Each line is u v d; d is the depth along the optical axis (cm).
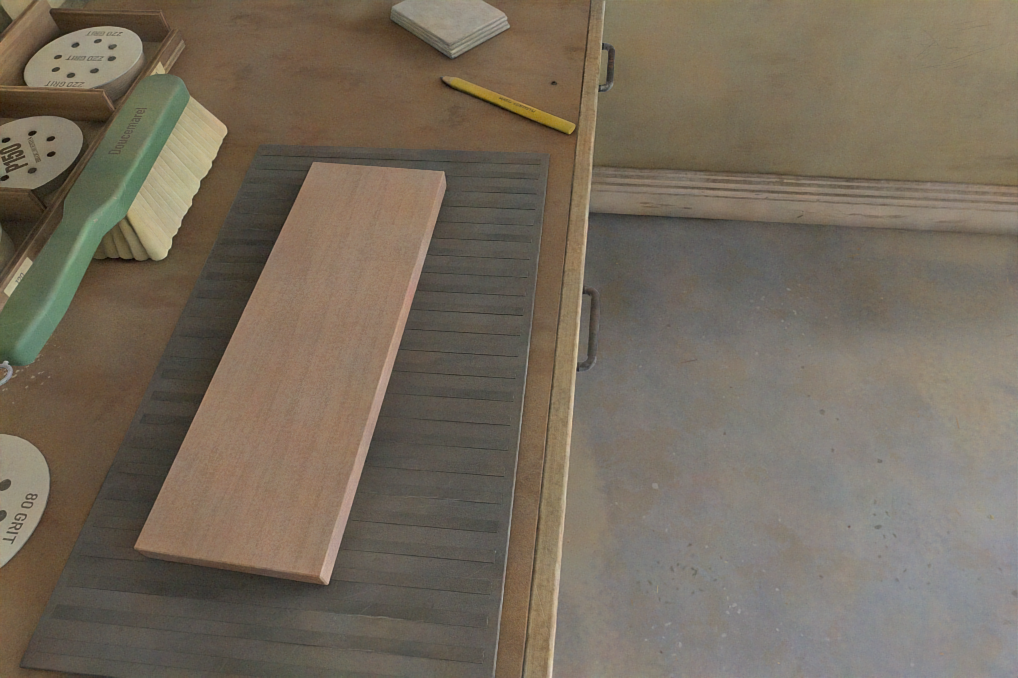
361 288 58.2
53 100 73.5
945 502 137.4
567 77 77.2
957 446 144.0
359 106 76.1
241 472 49.1
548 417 53.3
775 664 122.3
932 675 120.2
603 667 123.4
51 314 52.5
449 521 48.3
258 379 53.5
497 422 52.5
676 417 151.0
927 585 128.6
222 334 58.5
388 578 46.2
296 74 80.0
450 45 79.5
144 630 45.1
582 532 137.4
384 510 49.0
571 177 68.0
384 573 46.4
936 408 149.1
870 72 147.9
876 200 172.3
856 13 138.2
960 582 128.7
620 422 150.9
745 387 154.4
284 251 61.0
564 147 70.6
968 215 172.6
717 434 148.2
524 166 68.7
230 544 46.1
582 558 134.5
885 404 150.3
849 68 147.8
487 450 51.3
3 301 60.8
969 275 169.1
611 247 179.9
